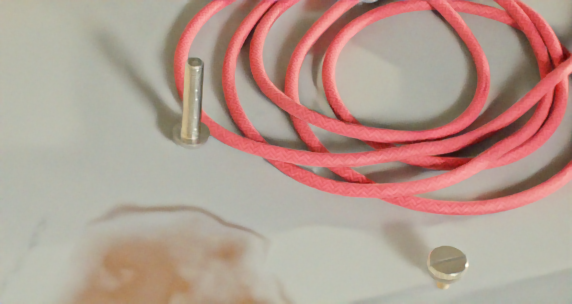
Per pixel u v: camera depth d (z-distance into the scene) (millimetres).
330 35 776
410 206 698
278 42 770
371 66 763
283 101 727
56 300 654
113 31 768
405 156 710
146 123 727
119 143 717
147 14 778
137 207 690
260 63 749
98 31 767
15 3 777
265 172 711
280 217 693
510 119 737
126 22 773
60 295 656
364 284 671
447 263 660
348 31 770
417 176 715
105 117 728
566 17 798
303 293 665
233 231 686
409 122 739
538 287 676
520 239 694
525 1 804
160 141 720
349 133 716
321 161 702
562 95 750
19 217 683
